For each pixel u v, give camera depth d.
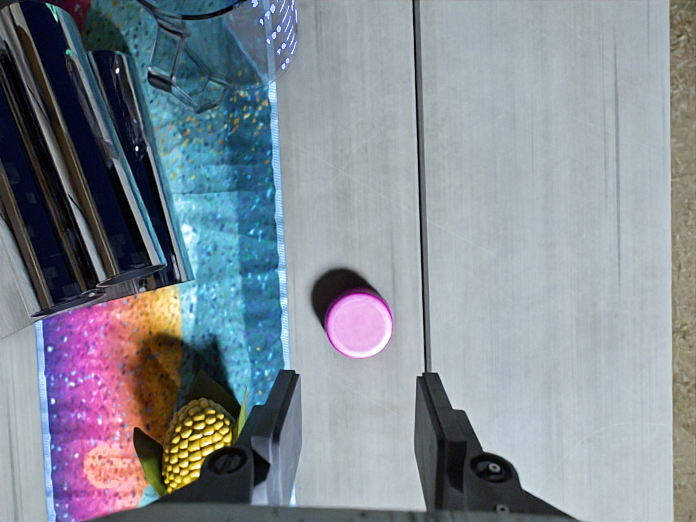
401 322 0.235
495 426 0.237
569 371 0.235
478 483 0.086
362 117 0.230
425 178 0.231
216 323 0.235
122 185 0.178
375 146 0.231
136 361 0.237
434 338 0.235
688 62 1.089
